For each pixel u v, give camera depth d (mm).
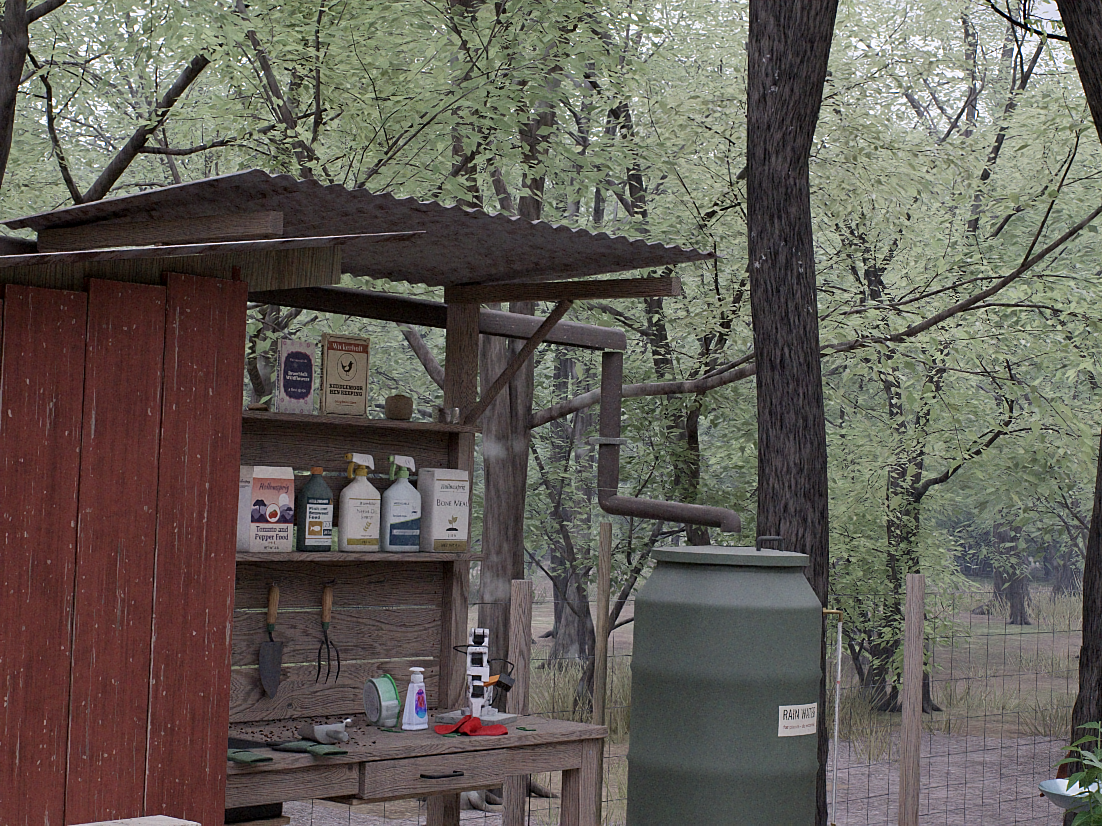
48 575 2846
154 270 3002
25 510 2817
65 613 2867
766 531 7383
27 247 5161
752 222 7435
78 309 2880
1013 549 24237
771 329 7371
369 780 5170
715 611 6291
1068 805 6361
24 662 2818
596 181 8285
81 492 2886
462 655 6181
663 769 6334
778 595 6344
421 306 6192
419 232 3177
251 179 4576
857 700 15654
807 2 7214
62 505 2862
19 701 2812
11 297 2799
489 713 5866
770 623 6303
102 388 2911
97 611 2907
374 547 5813
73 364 2874
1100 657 7836
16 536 2807
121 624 2938
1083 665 7936
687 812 6290
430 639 6137
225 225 4714
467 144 6732
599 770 6866
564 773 5836
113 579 2927
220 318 3068
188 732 3028
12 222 5113
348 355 5796
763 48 7442
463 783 5422
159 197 4776
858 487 15692
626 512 6824
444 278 6095
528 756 5633
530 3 7650
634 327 14330
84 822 2893
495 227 5246
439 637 6165
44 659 2842
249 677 5619
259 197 4786
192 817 3035
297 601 5746
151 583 2977
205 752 3052
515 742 5567
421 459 6104
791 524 7324
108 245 4999
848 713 14997
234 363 3088
